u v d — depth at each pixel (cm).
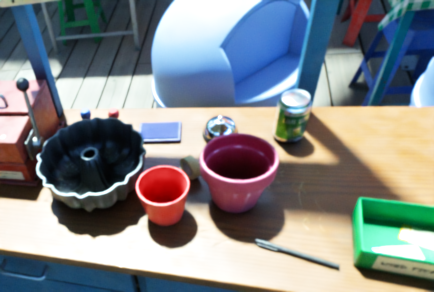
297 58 116.2
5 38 361.1
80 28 337.7
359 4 223.7
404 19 153.4
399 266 66.8
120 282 94.6
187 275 78.2
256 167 83.8
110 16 338.6
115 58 295.5
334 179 84.1
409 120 89.3
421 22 168.2
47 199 100.9
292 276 72.9
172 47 112.9
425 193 77.1
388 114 91.9
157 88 128.1
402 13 145.9
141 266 81.9
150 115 112.4
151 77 266.1
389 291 67.3
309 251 75.2
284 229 79.4
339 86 217.9
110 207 94.1
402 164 82.5
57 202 99.4
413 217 72.5
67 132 102.8
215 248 80.4
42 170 97.0
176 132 103.4
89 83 279.7
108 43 309.7
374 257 67.6
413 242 71.1
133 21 276.1
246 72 115.1
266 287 72.9
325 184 83.9
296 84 93.6
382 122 90.8
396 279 68.2
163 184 88.5
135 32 281.8
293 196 83.9
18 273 100.2
